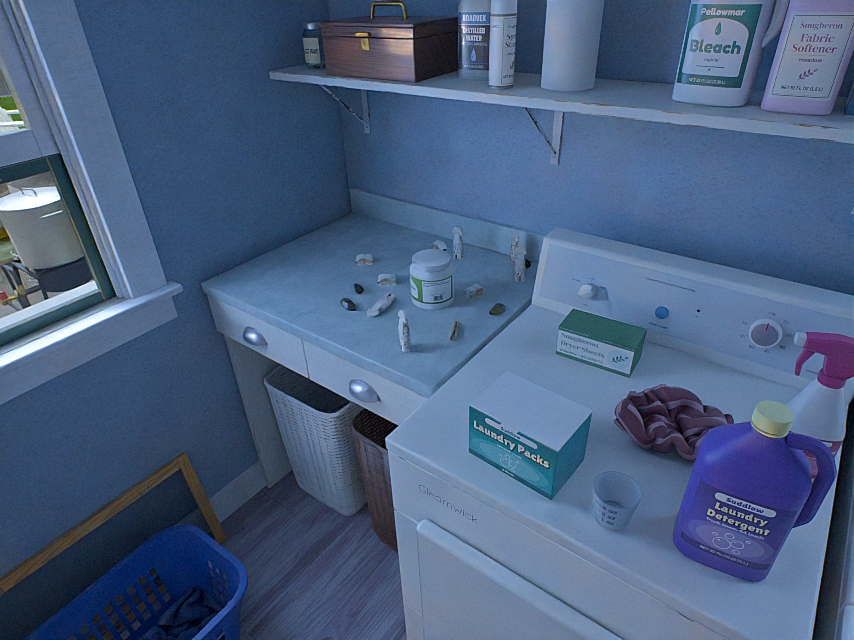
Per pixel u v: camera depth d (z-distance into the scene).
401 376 1.204
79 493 1.512
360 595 1.720
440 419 1.064
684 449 0.921
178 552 1.669
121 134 1.319
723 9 0.941
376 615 1.665
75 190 1.293
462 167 1.655
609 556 0.807
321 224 1.943
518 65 1.407
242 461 1.984
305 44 1.534
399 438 1.024
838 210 1.136
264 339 1.521
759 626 0.715
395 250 1.733
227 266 1.677
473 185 1.661
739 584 0.764
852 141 0.861
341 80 1.435
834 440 0.847
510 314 1.392
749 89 0.997
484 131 1.554
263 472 2.052
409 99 1.660
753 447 0.680
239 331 1.598
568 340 1.190
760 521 0.703
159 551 1.635
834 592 0.809
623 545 0.821
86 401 1.449
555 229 1.373
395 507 1.128
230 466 1.943
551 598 0.915
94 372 1.443
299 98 1.703
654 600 0.784
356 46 1.386
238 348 1.760
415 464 1.003
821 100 0.916
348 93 1.795
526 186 1.552
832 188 1.125
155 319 1.518
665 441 0.936
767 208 1.213
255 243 1.736
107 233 1.352
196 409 1.747
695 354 1.201
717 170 1.239
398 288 1.526
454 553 0.998
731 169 1.221
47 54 1.137
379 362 1.241
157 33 1.315
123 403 1.537
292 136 1.726
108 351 1.456
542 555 0.897
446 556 1.018
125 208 1.359
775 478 0.670
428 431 1.037
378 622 1.647
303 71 1.555
